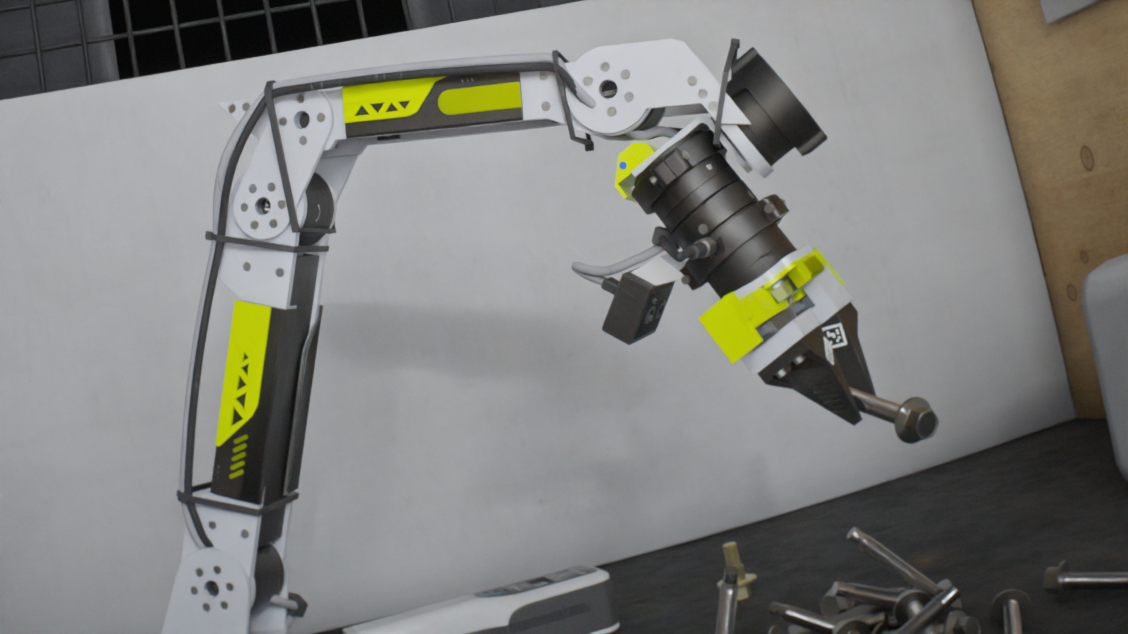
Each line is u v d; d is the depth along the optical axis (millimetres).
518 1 1550
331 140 871
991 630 769
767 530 1274
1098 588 764
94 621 1216
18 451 1250
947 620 749
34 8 1382
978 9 1511
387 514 1283
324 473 1286
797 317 733
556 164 1402
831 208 1429
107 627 1216
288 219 868
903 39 1495
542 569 1287
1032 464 1231
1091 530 925
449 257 1360
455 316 1345
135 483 1258
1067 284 1399
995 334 1415
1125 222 1283
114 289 1306
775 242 778
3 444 1250
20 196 1318
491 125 895
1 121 1335
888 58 1486
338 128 871
